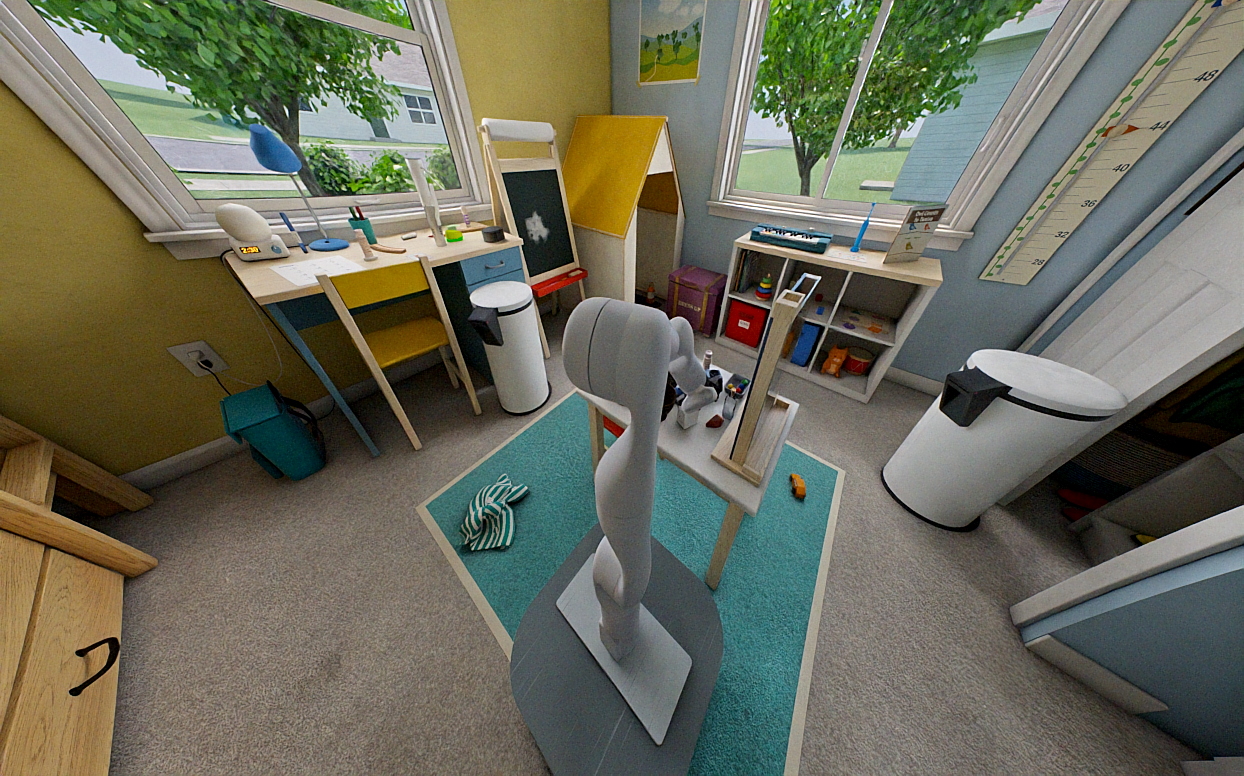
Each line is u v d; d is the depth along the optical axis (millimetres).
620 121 2082
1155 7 1248
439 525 1264
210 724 900
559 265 2120
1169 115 1291
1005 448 1096
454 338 1487
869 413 1843
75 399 1238
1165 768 916
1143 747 936
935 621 1085
